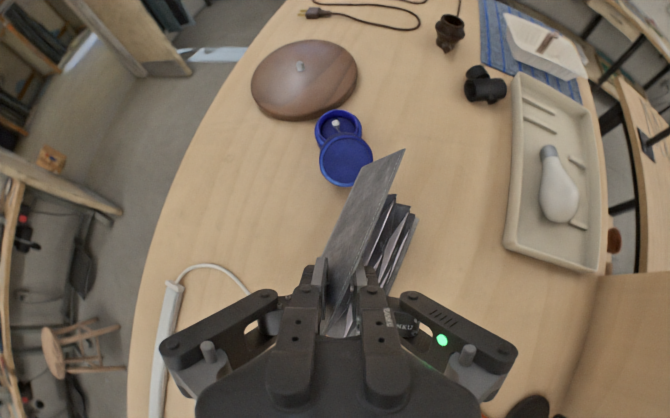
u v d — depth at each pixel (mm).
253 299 103
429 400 55
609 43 1065
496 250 260
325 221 278
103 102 1514
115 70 1616
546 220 261
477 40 336
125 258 1164
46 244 942
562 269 247
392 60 326
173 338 69
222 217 285
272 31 357
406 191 281
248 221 282
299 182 289
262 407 52
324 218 279
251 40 1478
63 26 1856
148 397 231
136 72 1427
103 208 1058
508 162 283
